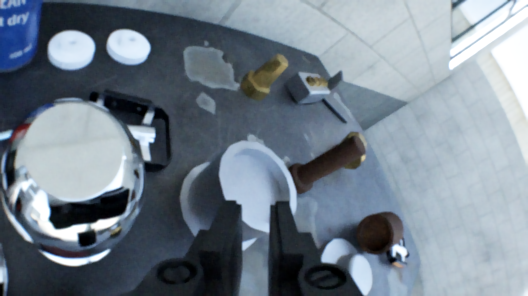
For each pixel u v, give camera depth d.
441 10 0.678
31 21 0.136
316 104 0.526
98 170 0.062
